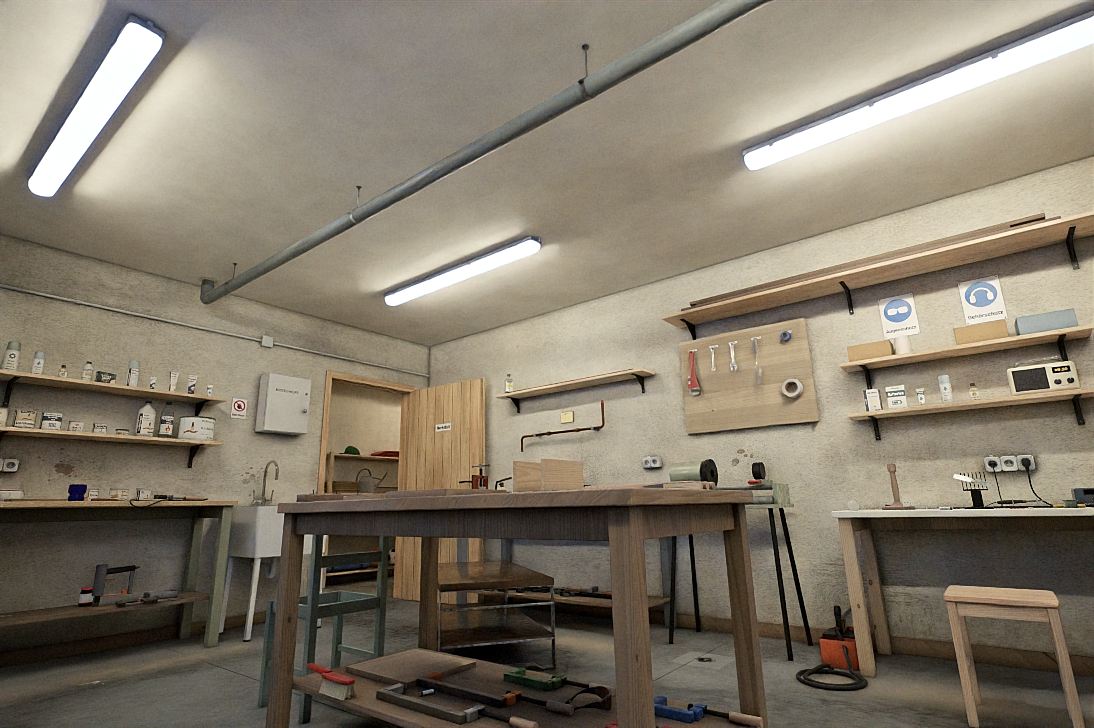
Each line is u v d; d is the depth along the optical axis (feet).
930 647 9.779
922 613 9.963
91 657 10.995
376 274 13.783
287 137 8.689
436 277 13.773
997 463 9.565
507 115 8.309
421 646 8.446
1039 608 6.549
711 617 12.217
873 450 10.881
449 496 5.310
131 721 7.509
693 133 8.804
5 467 10.803
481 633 9.871
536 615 14.293
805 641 10.988
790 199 10.784
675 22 6.771
